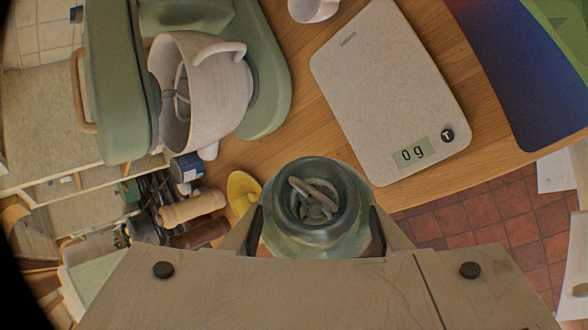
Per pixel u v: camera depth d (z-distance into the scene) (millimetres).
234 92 443
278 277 71
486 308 55
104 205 1463
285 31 512
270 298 63
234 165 703
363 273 73
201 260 74
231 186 711
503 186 1148
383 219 127
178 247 663
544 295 1034
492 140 334
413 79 368
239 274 70
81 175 684
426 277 70
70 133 520
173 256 73
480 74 328
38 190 556
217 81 411
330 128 492
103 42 326
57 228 1166
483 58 319
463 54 337
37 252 628
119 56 340
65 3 408
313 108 507
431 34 357
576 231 302
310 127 520
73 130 528
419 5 357
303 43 492
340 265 76
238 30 537
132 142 344
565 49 251
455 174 373
